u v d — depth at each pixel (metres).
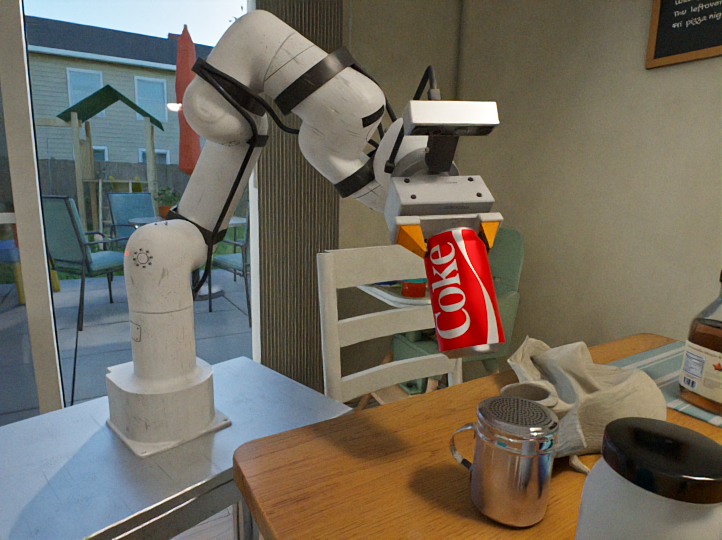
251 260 1.564
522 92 1.671
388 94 1.788
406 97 1.835
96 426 0.606
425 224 0.457
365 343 1.957
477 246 0.417
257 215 1.472
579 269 1.531
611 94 1.387
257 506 0.396
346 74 0.497
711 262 1.192
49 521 0.430
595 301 1.490
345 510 0.391
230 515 1.412
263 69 0.496
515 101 1.701
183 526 0.491
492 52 1.776
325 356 0.856
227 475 0.523
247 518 0.899
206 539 1.310
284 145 1.472
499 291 1.499
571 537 0.364
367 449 0.486
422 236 0.433
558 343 1.625
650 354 0.791
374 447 0.490
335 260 0.854
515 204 1.742
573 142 1.511
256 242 1.500
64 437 0.576
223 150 0.623
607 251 1.441
